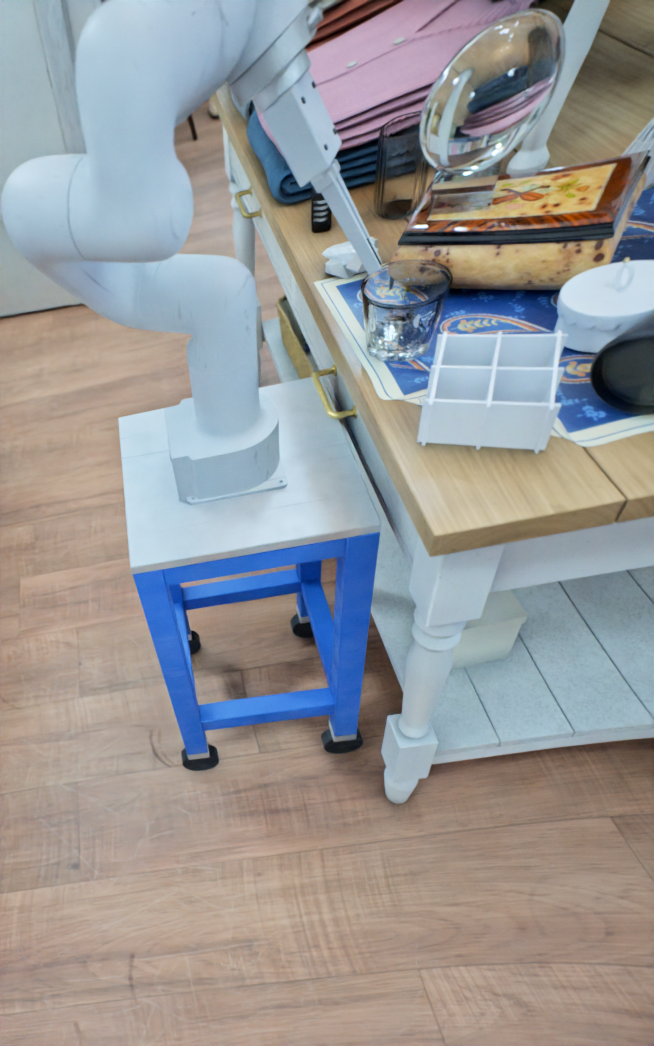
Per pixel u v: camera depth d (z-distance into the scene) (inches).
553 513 24.75
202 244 105.13
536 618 47.77
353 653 41.28
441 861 46.54
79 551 71.13
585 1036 40.54
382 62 40.97
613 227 29.11
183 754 52.56
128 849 51.23
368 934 44.81
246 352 30.90
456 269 32.02
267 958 45.13
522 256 30.68
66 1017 45.47
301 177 27.52
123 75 19.57
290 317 71.96
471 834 47.18
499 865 45.76
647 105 39.09
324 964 44.30
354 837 48.54
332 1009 42.83
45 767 56.72
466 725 44.20
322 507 34.16
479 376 27.33
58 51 83.88
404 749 41.55
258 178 45.75
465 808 48.26
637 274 28.74
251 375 32.02
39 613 67.06
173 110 20.73
